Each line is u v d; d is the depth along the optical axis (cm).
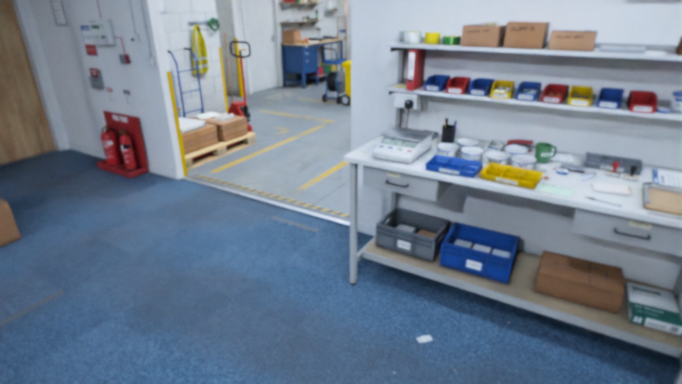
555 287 232.5
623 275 252.9
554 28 227.2
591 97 212.1
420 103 281.3
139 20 396.1
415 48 256.4
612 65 219.6
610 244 250.6
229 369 217.4
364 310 257.7
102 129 467.2
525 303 231.3
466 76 259.8
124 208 389.0
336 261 306.5
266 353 227.0
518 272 256.4
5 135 494.6
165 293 274.7
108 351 229.4
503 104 254.3
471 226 273.9
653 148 223.0
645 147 224.7
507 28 221.7
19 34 485.9
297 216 371.2
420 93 255.9
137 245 329.4
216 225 357.7
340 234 341.8
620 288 219.8
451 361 220.7
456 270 258.9
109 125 458.2
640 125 222.4
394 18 270.3
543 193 193.8
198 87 619.9
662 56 190.8
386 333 239.8
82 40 454.3
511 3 233.5
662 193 189.6
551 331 239.9
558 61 231.6
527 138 254.0
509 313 254.0
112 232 348.5
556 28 226.7
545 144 231.4
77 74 482.3
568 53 209.1
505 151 238.3
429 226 290.3
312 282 283.9
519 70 243.2
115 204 396.9
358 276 289.6
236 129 532.2
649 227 177.3
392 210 295.9
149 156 465.2
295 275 291.3
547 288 235.0
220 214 376.1
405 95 260.0
